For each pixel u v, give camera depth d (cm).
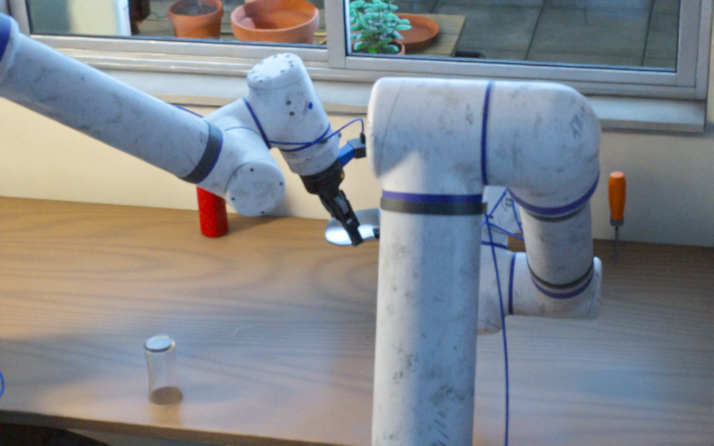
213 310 294.0
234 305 295.2
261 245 313.4
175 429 264.3
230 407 268.1
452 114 202.2
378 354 209.5
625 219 307.9
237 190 257.2
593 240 309.3
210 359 280.5
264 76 270.0
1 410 270.6
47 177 332.4
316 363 278.0
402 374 206.0
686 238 307.1
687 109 297.6
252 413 266.4
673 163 299.9
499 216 255.4
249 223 321.0
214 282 302.4
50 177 332.3
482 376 272.4
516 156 201.2
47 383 276.5
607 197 306.4
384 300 207.8
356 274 302.5
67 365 280.9
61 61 242.1
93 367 280.0
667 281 295.5
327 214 321.9
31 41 240.8
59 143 327.6
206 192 311.5
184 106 316.9
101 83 245.2
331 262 306.7
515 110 201.1
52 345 286.5
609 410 262.7
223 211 314.9
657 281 295.7
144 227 321.6
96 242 317.3
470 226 205.6
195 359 280.7
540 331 283.3
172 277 304.6
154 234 319.0
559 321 285.8
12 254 314.7
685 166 299.7
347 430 261.2
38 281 305.6
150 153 251.0
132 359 281.6
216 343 284.7
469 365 208.0
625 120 295.3
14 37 236.4
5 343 287.8
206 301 296.8
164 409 268.5
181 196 327.4
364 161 314.1
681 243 307.8
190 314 293.2
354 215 281.0
